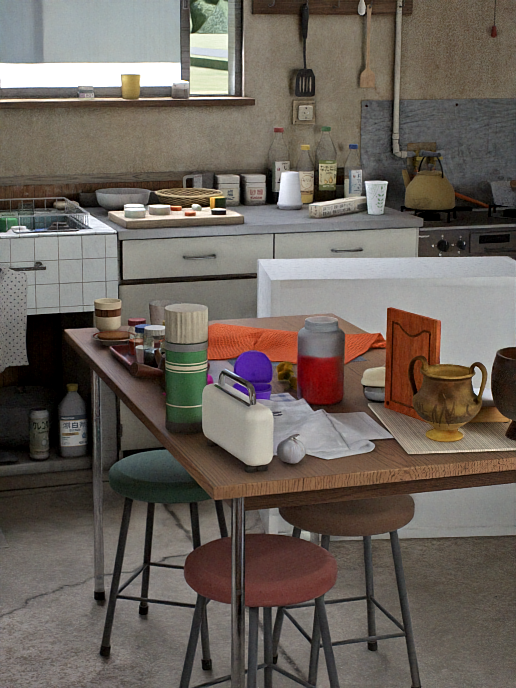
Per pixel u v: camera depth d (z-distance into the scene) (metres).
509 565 4.004
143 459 3.461
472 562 4.026
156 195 5.233
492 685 3.288
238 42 5.252
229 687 3.269
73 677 3.315
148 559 3.605
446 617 3.656
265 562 2.817
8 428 4.878
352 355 3.372
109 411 4.768
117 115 5.145
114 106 5.054
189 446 2.671
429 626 3.602
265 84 5.291
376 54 5.400
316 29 5.307
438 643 3.505
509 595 3.799
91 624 3.602
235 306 4.815
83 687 3.266
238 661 2.591
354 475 2.525
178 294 4.744
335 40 5.339
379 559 4.043
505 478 2.687
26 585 3.843
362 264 4.248
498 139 5.628
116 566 3.395
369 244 4.919
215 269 4.766
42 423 4.744
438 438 2.684
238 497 2.465
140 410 2.916
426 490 2.640
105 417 4.768
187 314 2.695
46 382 5.273
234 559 2.550
